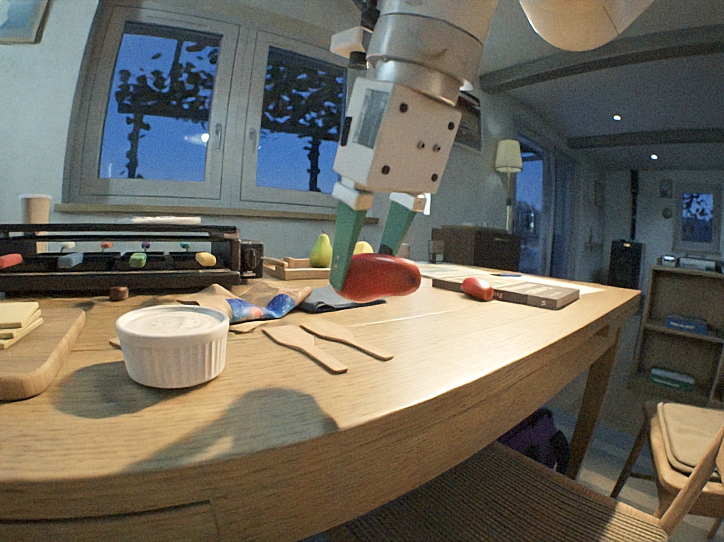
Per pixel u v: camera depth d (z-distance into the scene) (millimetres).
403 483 280
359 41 215
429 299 584
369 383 242
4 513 75
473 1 148
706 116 1805
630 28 1241
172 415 171
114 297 417
